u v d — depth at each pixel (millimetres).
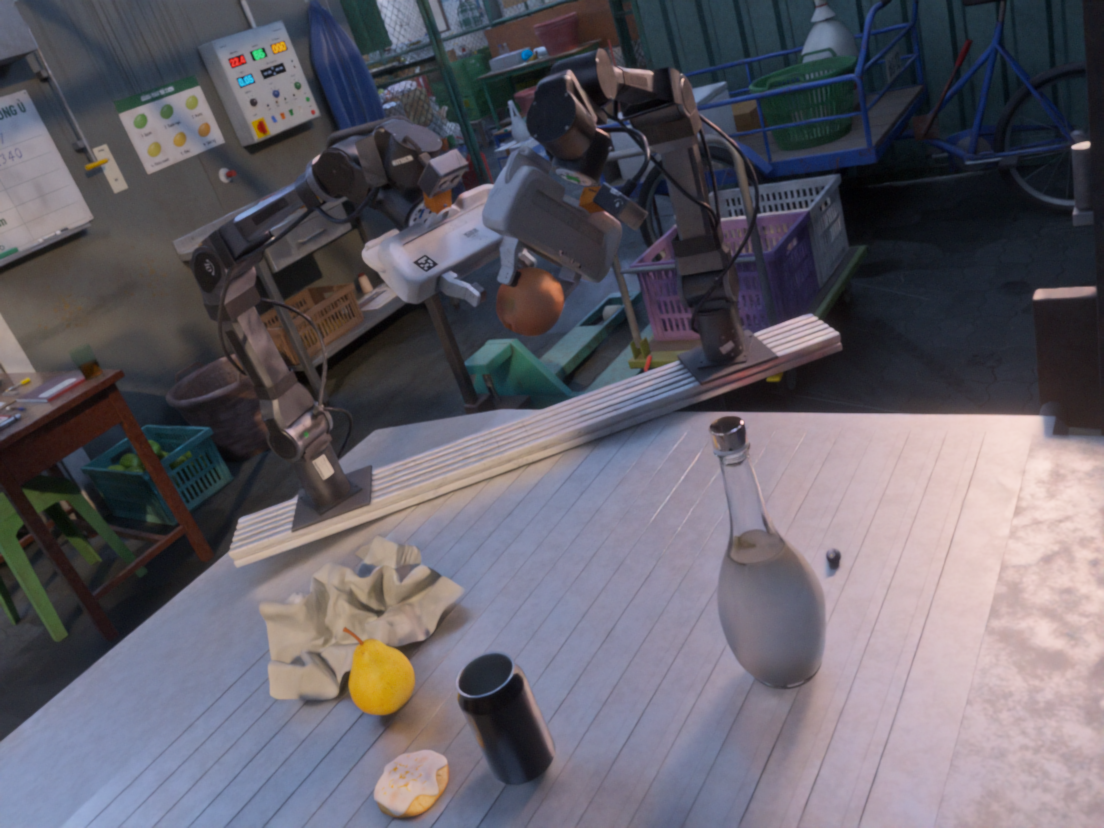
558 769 827
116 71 3836
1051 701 722
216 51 4097
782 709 808
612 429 1369
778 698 822
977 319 3000
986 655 784
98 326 3796
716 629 928
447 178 950
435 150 977
